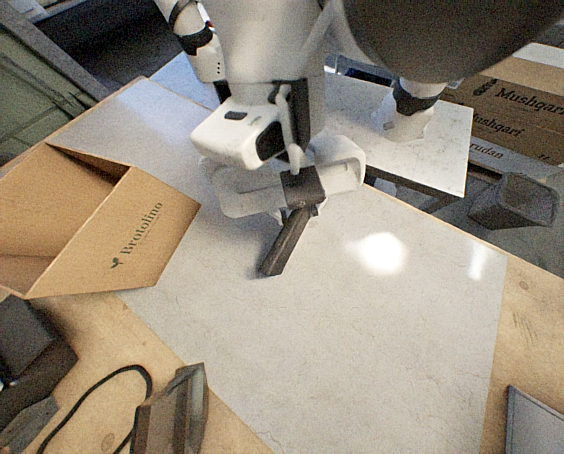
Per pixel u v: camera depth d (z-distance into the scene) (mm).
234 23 104
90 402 250
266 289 300
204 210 362
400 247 322
